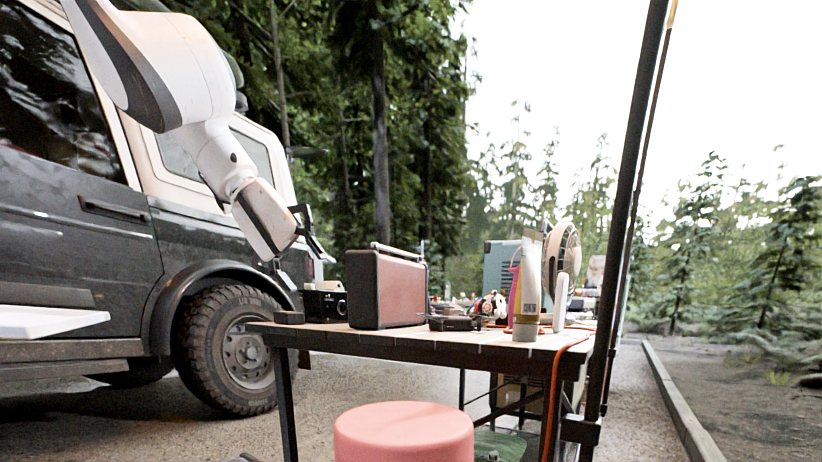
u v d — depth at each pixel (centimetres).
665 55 110.2
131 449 204.2
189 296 246.5
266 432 234.9
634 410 312.0
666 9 37.1
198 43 58.0
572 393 159.9
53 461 189.0
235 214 70.7
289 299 283.5
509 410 53.4
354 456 32.0
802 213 743.2
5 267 169.6
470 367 53.8
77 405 275.6
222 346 235.6
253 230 71.3
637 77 38.7
